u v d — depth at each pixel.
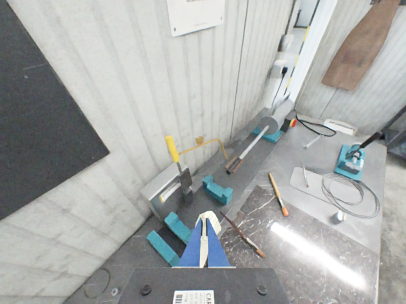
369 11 1.577
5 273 0.315
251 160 0.768
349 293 0.447
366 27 1.634
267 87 1.050
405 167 1.827
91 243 0.458
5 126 0.218
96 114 0.312
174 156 0.427
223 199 0.594
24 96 0.219
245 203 0.638
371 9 1.562
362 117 2.148
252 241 0.544
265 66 0.863
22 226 0.300
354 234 0.552
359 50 1.772
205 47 0.457
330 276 0.474
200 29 0.409
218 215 0.589
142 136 0.426
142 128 0.414
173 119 0.489
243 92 0.795
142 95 0.371
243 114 0.933
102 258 0.527
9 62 0.196
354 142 0.862
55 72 0.234
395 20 1.549
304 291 0.453
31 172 0.263
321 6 1.569
